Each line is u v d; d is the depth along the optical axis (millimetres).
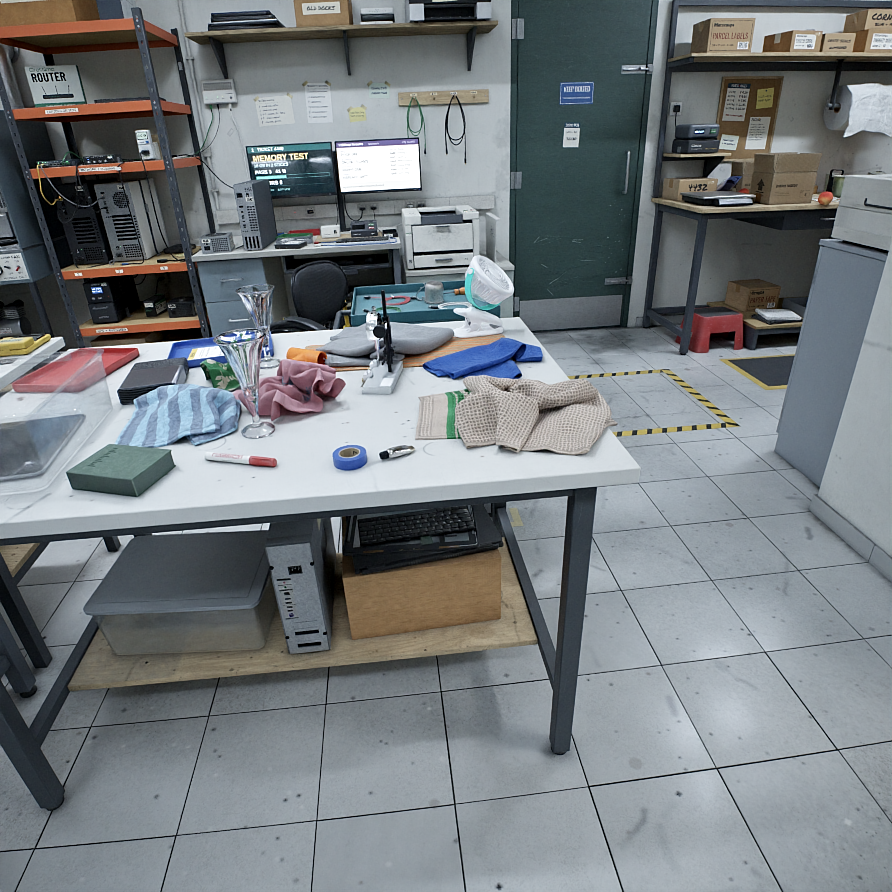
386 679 1573
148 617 1554
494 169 3682
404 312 1786
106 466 950
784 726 1393
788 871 1113
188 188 3552
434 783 1310
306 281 2558
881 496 1838
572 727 1421
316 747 1400
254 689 1557
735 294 4016
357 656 1413
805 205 3282
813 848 1147
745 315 3874
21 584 1969
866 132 3792
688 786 1276
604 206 3850
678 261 4072
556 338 4083
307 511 920
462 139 3585
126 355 1503
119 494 932
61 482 977
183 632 1501
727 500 2253
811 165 3247
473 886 1120
